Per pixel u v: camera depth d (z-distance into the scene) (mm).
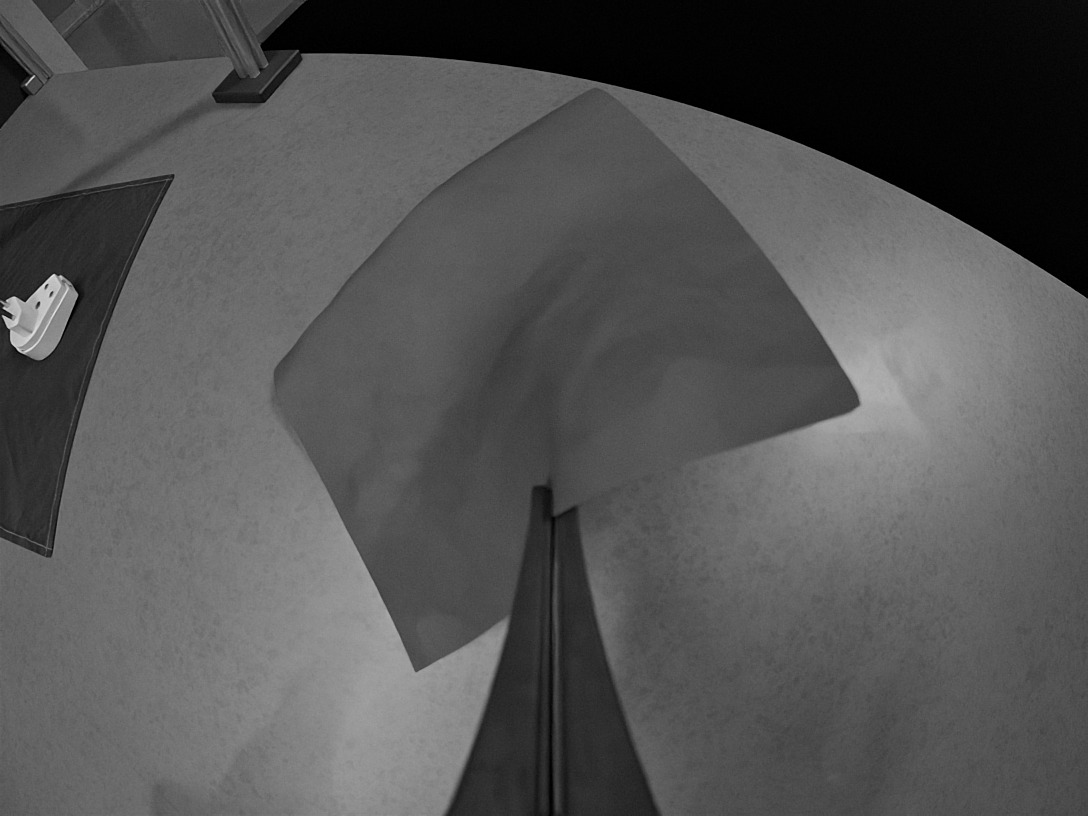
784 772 189
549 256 194
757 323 125
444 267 216
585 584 96
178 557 213
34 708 177
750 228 275
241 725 189
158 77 333
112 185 289
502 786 60
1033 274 282
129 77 338
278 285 259
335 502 224
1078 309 276
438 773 189
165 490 223
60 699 181
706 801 186
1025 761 179
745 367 117
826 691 201
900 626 210
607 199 192
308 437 227
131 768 174
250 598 210
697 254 153
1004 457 237
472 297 210
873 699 198
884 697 198
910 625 209
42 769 166
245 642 203
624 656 208
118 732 180
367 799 183
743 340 123
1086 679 192
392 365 218
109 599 203
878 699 198
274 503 224
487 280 209
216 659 199
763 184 287
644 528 225
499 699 74
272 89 309
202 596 208
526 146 219
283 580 213
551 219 202
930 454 237
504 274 205
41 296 233
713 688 203
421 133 293
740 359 119
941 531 224
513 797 59
